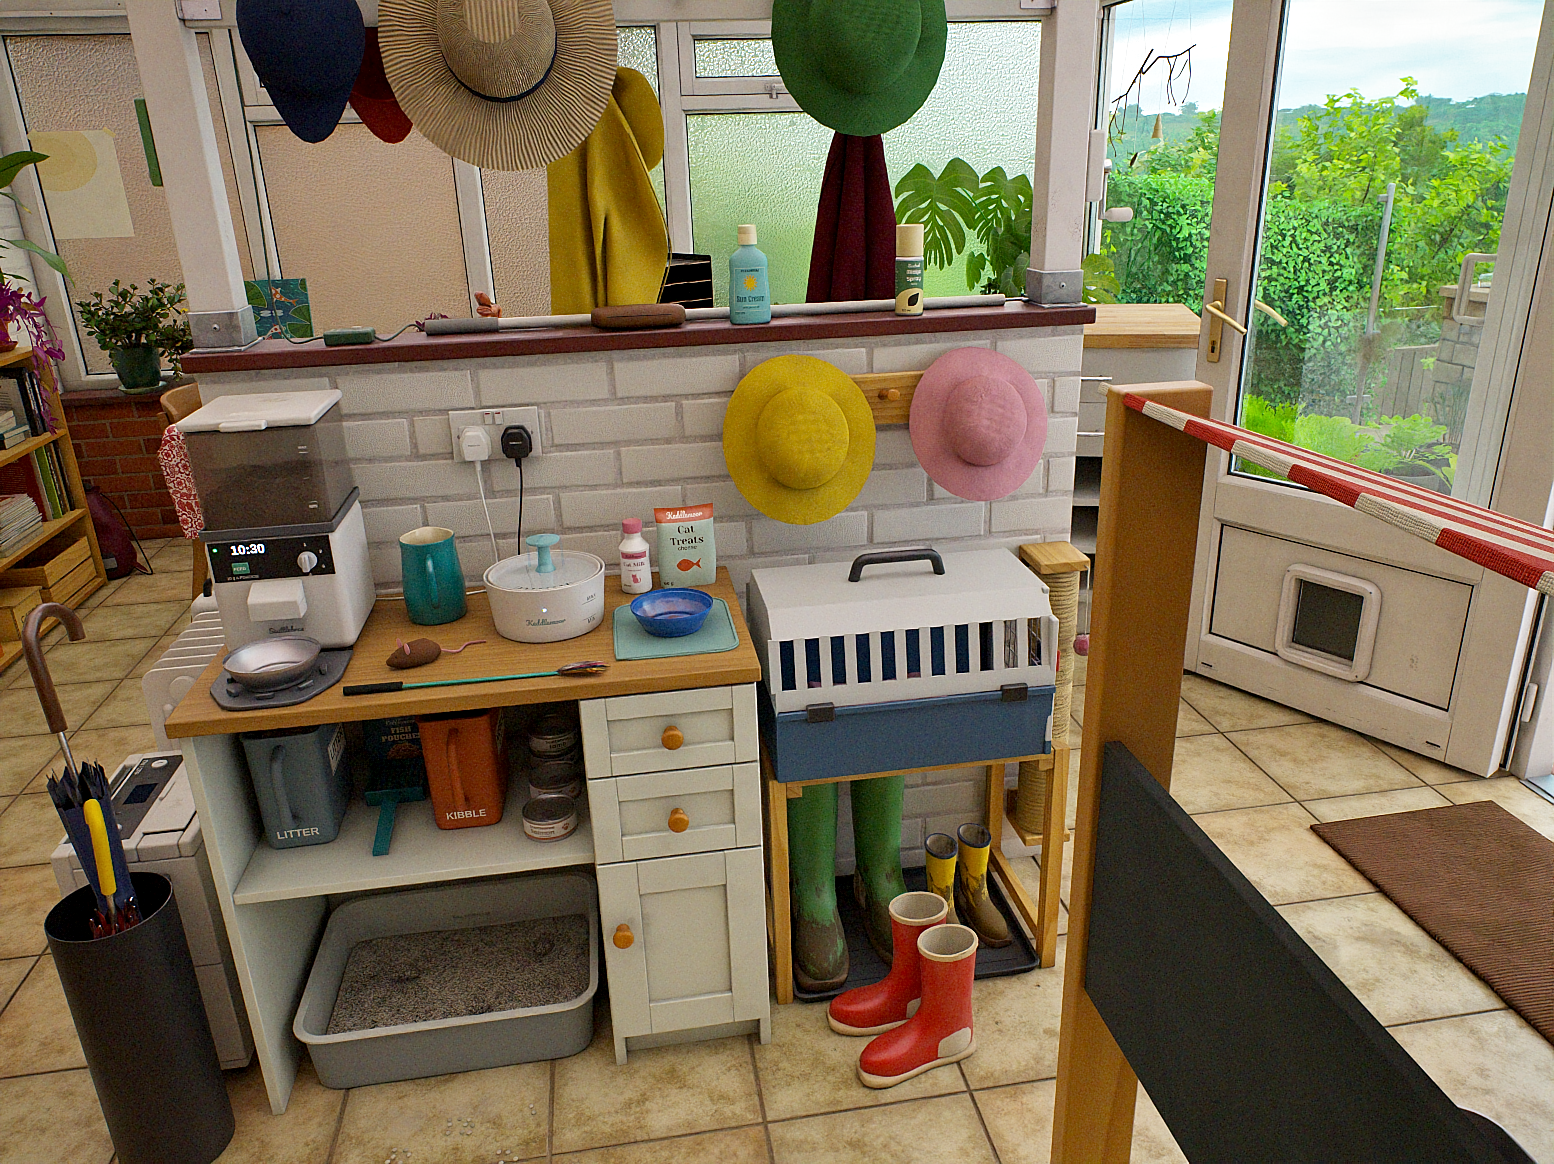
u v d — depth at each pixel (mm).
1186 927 441
